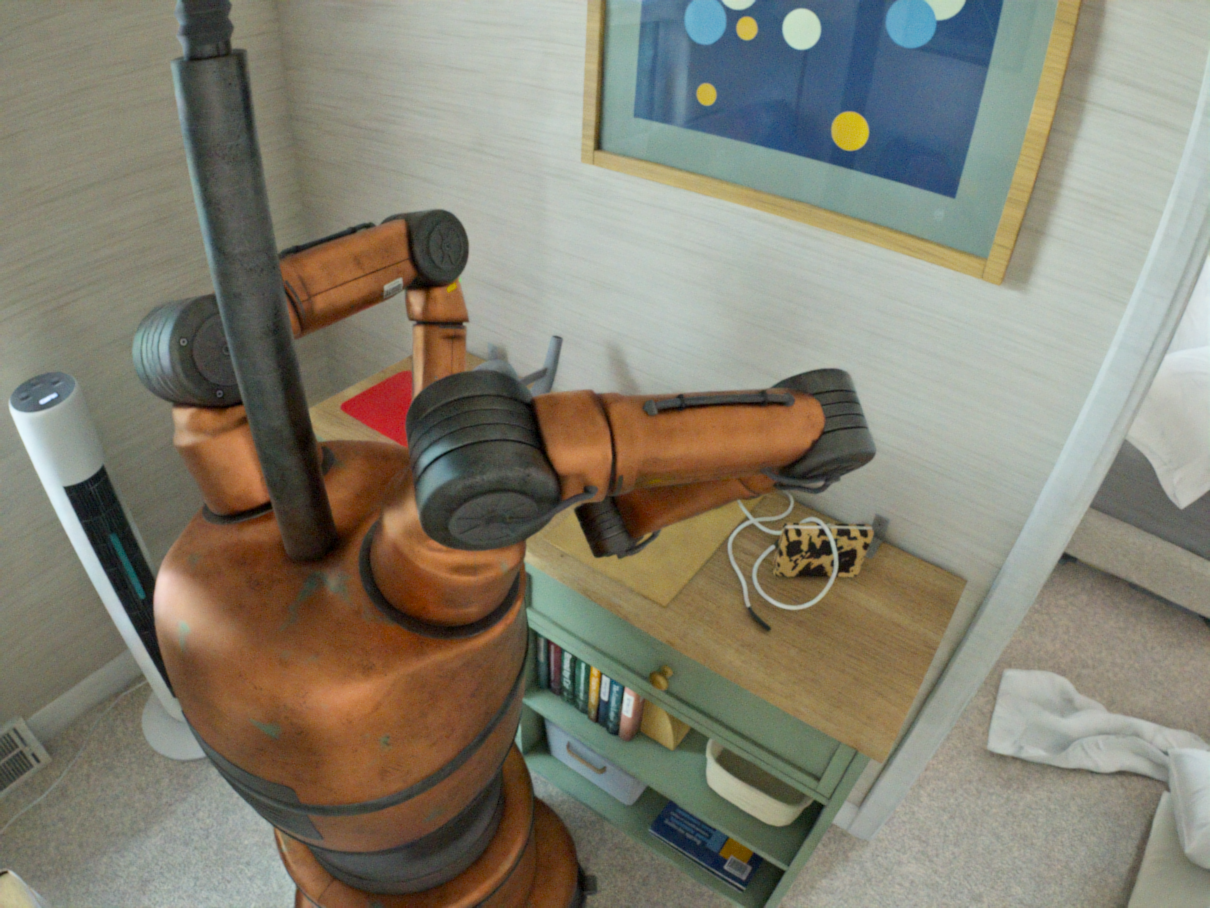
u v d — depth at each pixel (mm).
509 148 1207
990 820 1541
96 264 1295
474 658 683
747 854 1323
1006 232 800
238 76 440
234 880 1354
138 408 1494
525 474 541
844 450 660
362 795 674
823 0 801
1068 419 879
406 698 641
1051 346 852
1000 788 1606
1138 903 1255
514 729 880
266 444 603
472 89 1191
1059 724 1661
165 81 1253
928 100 791
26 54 1004
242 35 1338
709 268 1096
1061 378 862
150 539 1639
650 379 1270
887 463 1072
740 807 1192
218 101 437
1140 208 716
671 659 1027
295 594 654
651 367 1256
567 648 1164
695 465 622
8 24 943
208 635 617
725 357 1157
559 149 1150
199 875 1349
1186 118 640
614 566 1048
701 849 1330
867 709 878
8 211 1106
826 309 1015
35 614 1433
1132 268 751
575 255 1236
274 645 611
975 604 1090
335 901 920
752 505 1165
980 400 941
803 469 676
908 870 1452
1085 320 812
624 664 1102
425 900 935
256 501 726
